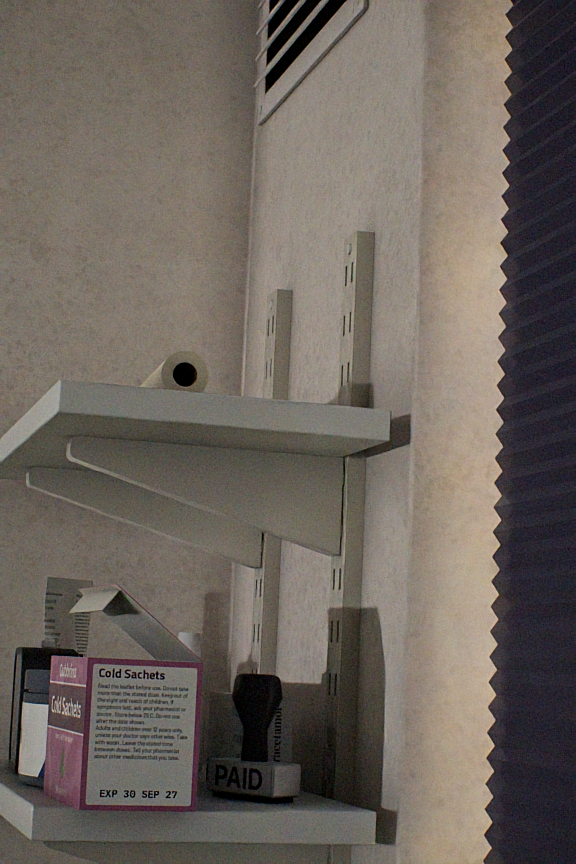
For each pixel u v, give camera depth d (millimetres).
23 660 1030
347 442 919
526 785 815
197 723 838
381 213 996
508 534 861
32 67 1262
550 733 795
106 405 860
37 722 937
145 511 1124
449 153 942
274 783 897
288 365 1162
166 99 1291
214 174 1296
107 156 1271
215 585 1255
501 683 850
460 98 949
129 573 1236
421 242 930
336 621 976
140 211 1274
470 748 901
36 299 1240
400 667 900
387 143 996
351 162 1062
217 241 1290
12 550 1211
